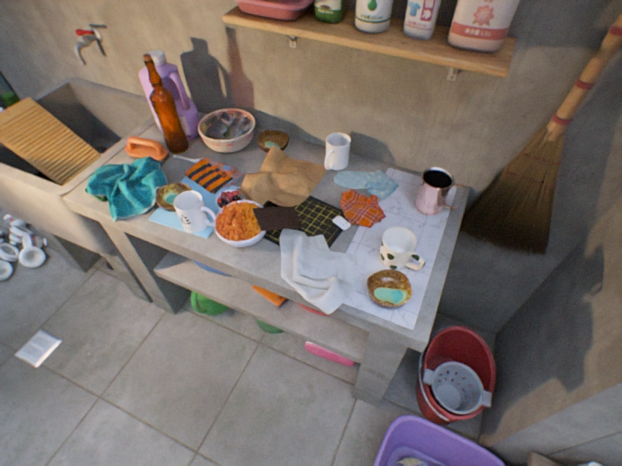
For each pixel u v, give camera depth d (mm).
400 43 855
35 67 1765
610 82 860
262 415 1534
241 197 1164
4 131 1456
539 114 971
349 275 1005
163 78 1214
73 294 1903
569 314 1090
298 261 989
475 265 1477
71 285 1935
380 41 862
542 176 1025
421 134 1160
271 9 920
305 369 1653
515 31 864
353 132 1265
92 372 1651
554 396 1012
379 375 1282
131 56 1446
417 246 1066
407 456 1434
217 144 1264
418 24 841
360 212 1122
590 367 894
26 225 2197
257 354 1698
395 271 964
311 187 1206
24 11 1521
